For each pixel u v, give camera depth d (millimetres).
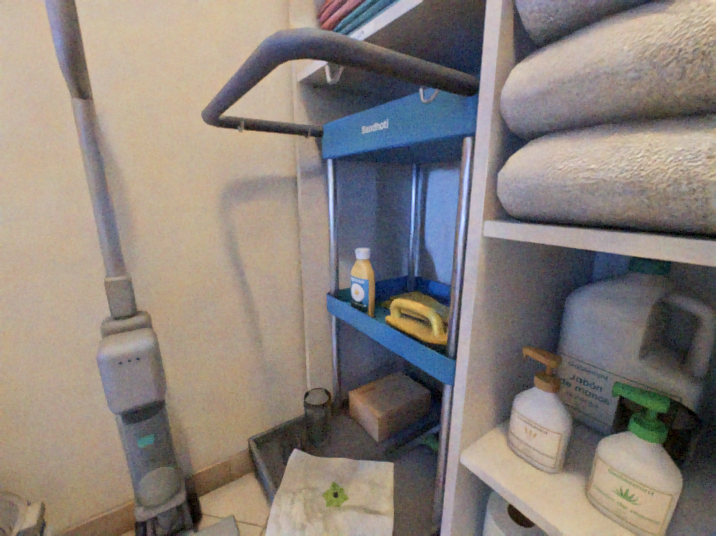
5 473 591
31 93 510
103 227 532
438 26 478
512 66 358
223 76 662
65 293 589
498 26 334
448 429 561
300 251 850
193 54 625
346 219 886
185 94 631
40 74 511
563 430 415
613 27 256
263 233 782
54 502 646
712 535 353
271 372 876
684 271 525
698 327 431
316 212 829
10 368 565
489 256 411
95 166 509
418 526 626
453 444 481
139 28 570
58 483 643
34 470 616
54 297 581
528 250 467
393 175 948
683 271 526
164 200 649
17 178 522
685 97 234
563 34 307
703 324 425
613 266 607
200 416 787
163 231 660
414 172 916
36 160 530
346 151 670
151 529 687
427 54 579
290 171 788
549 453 428
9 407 575
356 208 897
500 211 404
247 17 664
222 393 808
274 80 722
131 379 533
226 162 701
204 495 830
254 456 772
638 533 352
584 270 609
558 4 283
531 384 577
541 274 507
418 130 498
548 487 417
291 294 861
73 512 670
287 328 876
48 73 516
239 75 362
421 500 680
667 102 243
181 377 742
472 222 397
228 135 692
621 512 361
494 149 371
